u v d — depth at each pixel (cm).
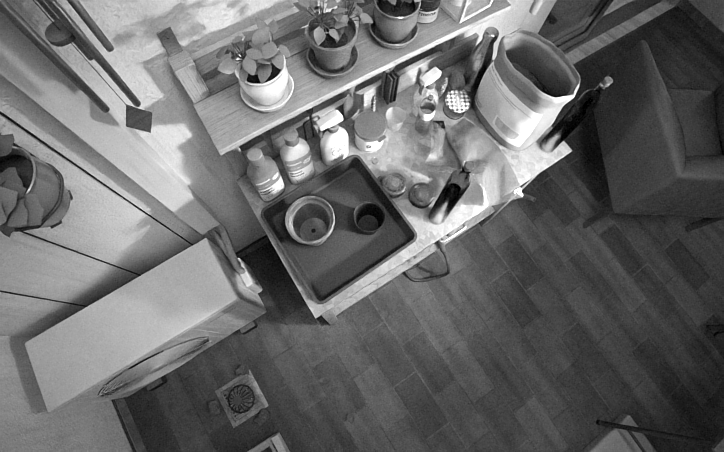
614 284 203.2
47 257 109.8
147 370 148.1
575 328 194.9
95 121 74.6
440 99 134.1
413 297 197.7
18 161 68.4
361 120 121.2
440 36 94.8
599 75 249.2
